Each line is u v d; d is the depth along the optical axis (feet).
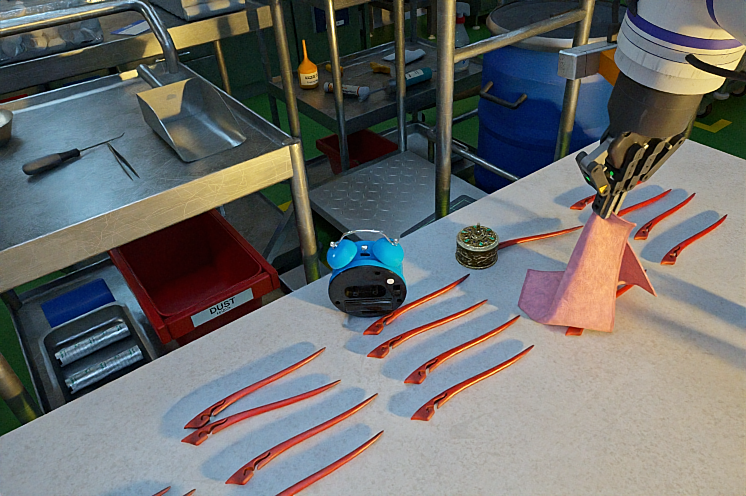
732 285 2.389
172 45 3.276
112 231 2.090
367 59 6.674
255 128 2.691
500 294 2.417
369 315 2.332
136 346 3.023
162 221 2.197
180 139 2.631
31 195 2.296
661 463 1.766
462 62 6.132
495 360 2.130
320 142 6.571
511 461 1.798
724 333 2.178
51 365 2.937
